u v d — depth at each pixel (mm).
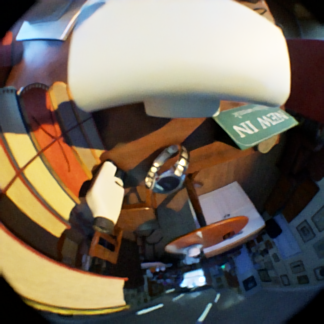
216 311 1454
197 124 180
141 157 199
